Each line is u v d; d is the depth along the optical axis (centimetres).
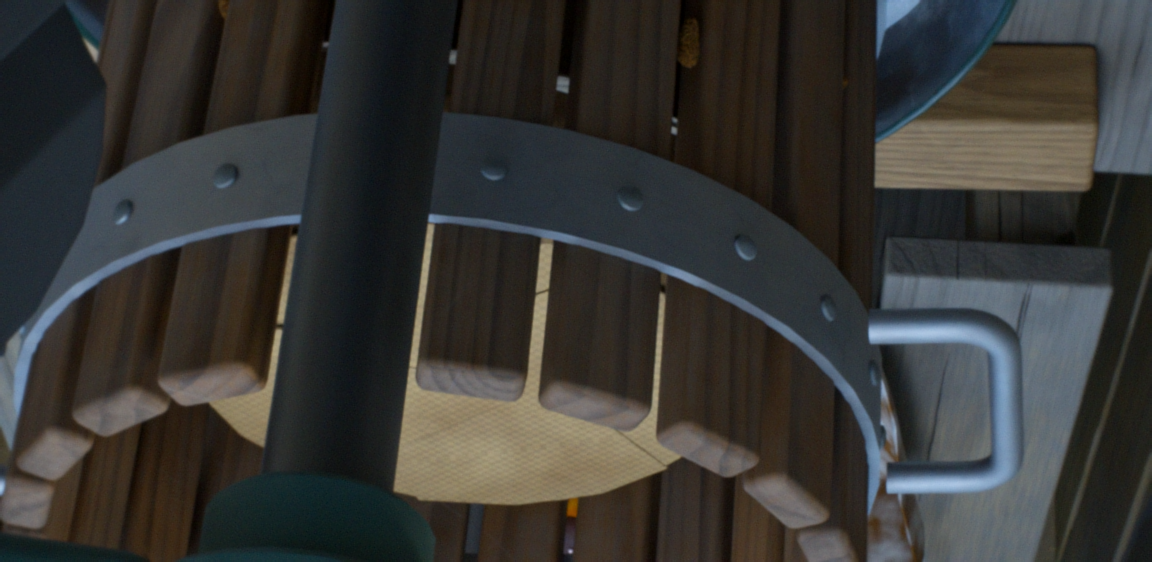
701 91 67.4
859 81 74.2
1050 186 114.2
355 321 50.9
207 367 61.7
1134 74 114.5
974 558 149.3
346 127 53.4
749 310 64.9
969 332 67.0
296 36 66.6
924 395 134.7
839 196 70.5
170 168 65.6
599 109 65.3
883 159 113.5
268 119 65.3
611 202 63.6
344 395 50.0
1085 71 111.9
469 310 61.4
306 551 45.9
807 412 65.6
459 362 60.6
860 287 71.2
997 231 128.5
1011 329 67.6
